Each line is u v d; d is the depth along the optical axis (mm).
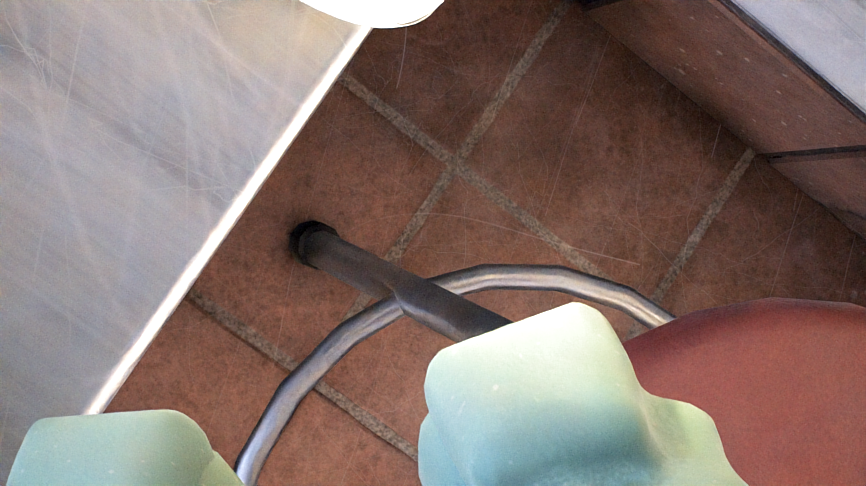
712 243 1246
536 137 1207
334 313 1165
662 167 1235
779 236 1261
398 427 1178
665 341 722
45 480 149
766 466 727
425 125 1184
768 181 1259
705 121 1244
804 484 732
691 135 1241
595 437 142
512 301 1202
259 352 1150
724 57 1141
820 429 735
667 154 1236
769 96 1152
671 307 1236
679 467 146
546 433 142
